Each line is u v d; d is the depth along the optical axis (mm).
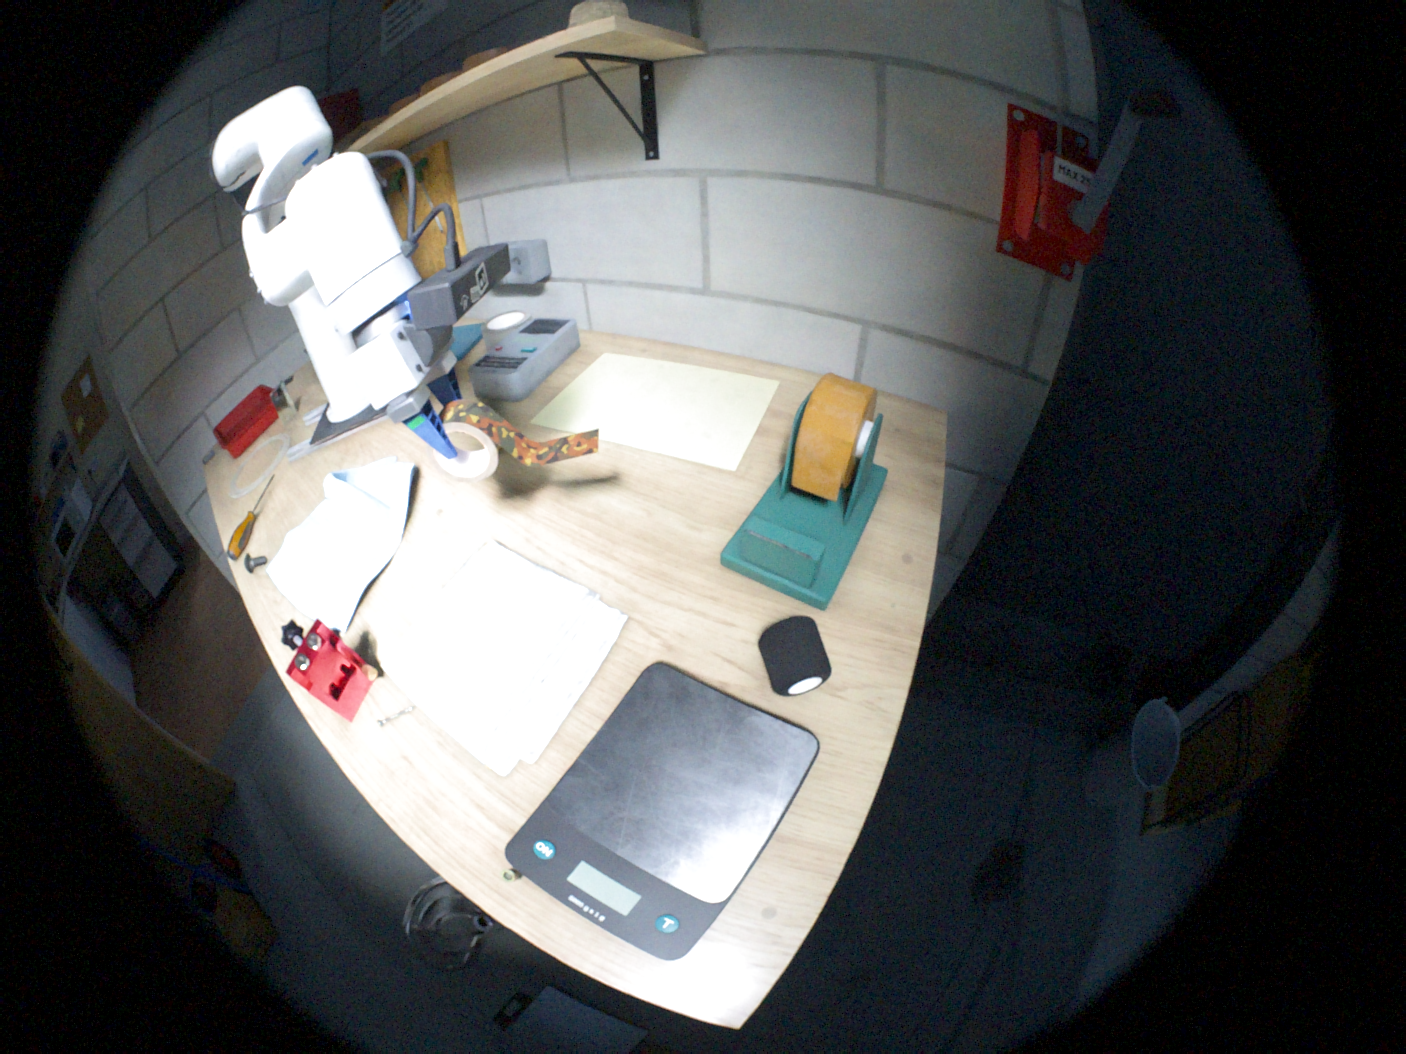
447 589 400
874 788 270
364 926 514
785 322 660
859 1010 412
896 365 615
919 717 1080
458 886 208
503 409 658
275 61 311
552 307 851
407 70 526
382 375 261
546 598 395
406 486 502
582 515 494
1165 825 388
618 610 399
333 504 453
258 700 1028
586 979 560
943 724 1048
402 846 789
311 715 299
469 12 400
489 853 237
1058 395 489
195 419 673
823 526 437
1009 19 172
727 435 579
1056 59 161
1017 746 930
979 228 421
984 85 278
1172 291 339
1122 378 504
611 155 580
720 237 612
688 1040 396
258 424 697
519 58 313
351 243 206
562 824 247
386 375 261
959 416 608
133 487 1006
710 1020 130
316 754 944
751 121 465
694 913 196
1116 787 576
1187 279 300
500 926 636
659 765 279
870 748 296
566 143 590
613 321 809
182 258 440
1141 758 638
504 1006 426
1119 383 513
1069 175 223
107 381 685
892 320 573
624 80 475
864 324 602
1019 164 323
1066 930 344
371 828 805
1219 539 451
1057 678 1008
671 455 556
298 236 186
